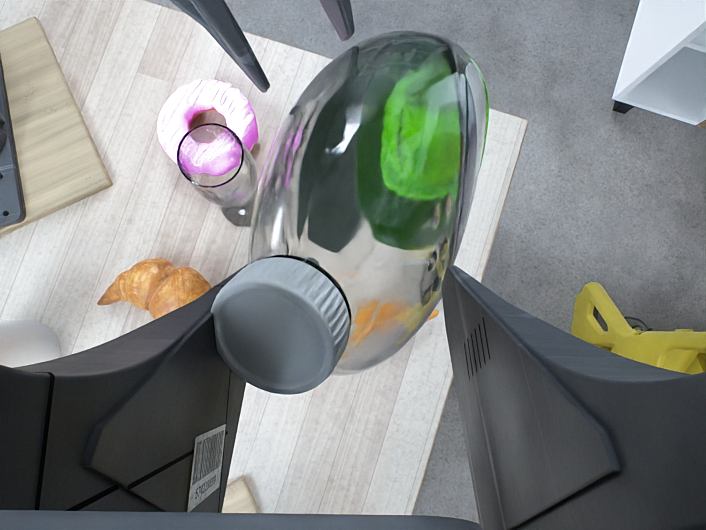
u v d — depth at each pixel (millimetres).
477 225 560
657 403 53
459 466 1347
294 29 1469
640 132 1446
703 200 1427
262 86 171
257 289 100
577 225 1416
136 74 574
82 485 62
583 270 1404
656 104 1337
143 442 76
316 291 101
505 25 1475
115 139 566
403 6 1479
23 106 557
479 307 113
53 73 561
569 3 1484
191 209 559
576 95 1455
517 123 572
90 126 568
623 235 1415
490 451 110
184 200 560
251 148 550
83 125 556
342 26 173
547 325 99
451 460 1348
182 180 562
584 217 1419
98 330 545
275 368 108
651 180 1431
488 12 1479
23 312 546
